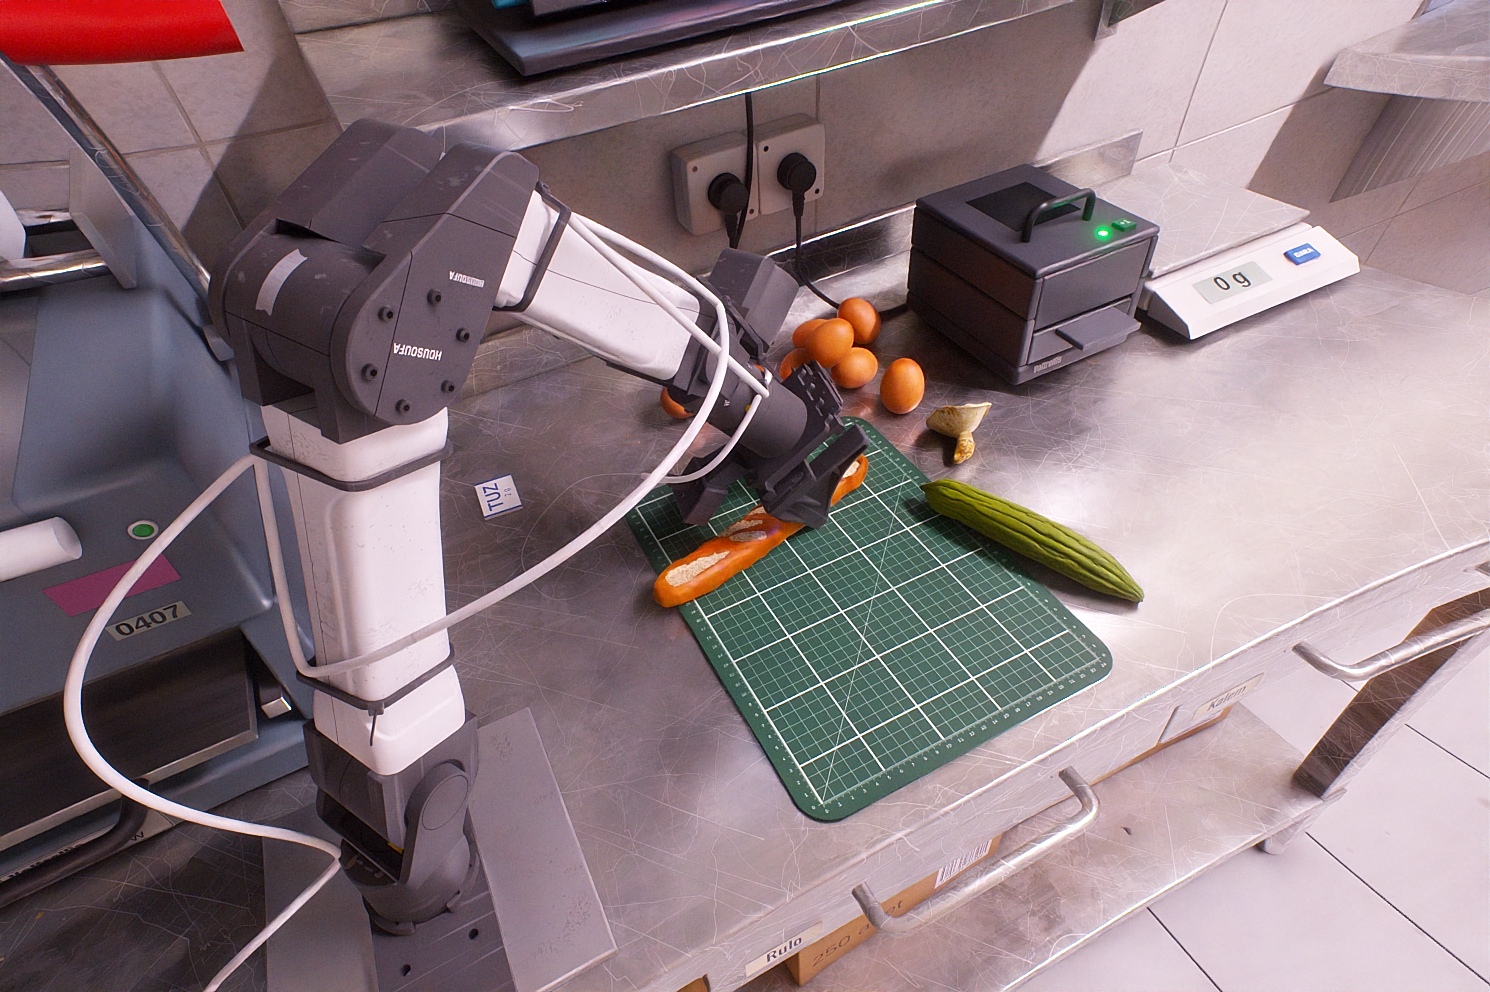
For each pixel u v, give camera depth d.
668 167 0.934
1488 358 0.877
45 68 0.436
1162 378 0.896
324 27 0.711
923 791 0.591
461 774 0.482
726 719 0.641
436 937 0.528
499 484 0.847
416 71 0.627
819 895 0.563
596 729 0.644
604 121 0.597
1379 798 1.488
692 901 0.549
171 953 0.558
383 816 0.454
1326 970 1.321
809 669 0.664
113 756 0.550
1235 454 0.807
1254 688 0.829
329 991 0.522
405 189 0.391
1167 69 1.181
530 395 0.958
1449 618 1.032
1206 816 1.270
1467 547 0.715
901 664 0.661
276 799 0.624
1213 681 0.666
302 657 0.439
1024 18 1.029
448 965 0.516
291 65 0.732
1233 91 1.264
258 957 0.549
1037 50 1.064
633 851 0.575
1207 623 0.674
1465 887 1.404
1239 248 0.987
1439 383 0.857
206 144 0.740
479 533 0.805
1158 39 1.142
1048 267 0.807
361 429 0.355
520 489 0.845
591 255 0.450
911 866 0.699
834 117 0.991
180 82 0.710
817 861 0.562
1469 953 1.349
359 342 0.325
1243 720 1.374
